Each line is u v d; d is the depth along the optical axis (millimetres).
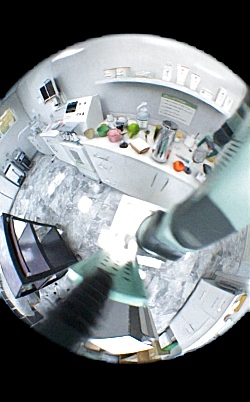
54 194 1488
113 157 737
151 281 1048
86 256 1167
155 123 720
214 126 432
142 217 405
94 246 1223
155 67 224
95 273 79
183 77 200
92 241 1246
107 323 377
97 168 1073
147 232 224
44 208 1393
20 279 163
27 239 592
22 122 871
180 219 122
